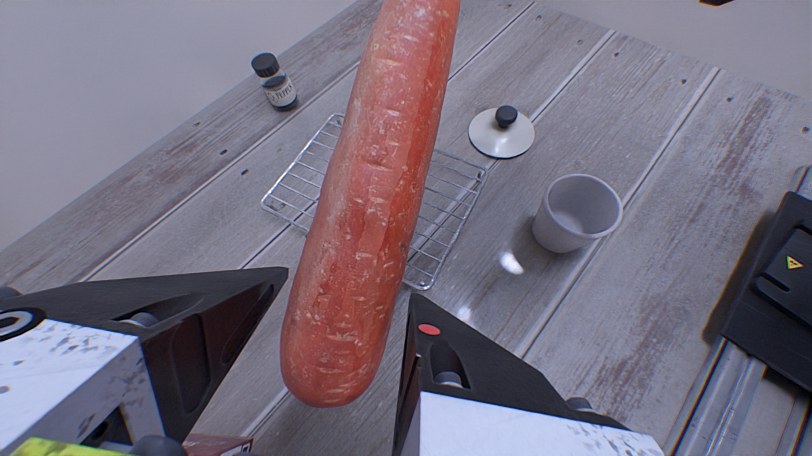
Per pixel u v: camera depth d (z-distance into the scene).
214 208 0.472
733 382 0.295
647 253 0.385
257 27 0.561
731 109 0.469
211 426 0.344
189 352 0.066
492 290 0.382
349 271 0.085
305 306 0.089
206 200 0.480
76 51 0.408
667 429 0.307
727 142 0.445
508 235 0.412
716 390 0.293
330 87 0.568
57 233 0.478
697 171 0.429
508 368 0.069
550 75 0.533
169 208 0.480
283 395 0.351
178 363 0.063
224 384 0.361
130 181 0.511
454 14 0.081
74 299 0.060
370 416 0.335
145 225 0.470
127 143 0.514
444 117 0.512
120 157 0.518
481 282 0.387
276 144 0.519
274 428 0.337
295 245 0.433
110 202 0.495
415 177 0.087
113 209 0.489
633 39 0.554
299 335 0.092
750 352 0.301
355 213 0.082
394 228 0.087
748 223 0.391
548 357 0.344
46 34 0.381
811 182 0.375
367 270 0.086
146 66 0.473
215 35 0.518
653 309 0.357
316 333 0.089
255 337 0.382
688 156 0.440
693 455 0.274
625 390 0.325
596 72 0.527
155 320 0.059
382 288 0.091
